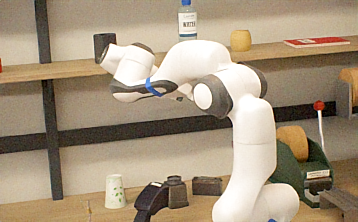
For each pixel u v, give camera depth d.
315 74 3.152
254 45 2.995
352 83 2.853
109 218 2.702
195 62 2.079
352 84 2.854
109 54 2.358
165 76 2.163
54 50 2.851
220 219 2.006
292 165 2.837
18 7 2.785
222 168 3.129
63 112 2.908
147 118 3.001
